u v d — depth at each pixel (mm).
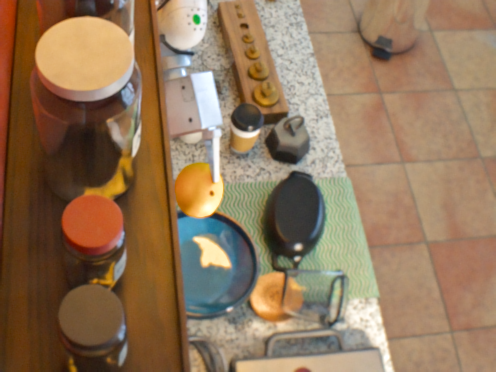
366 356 1191
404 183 2527
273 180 1469
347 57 2919
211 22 1758
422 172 2555
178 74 1156
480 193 2491
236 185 1461
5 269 756
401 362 2101
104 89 669
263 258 1355
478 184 2516
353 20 3055
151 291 740
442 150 2617
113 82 670
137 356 695
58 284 745
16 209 803
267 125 1559
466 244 2360
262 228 1397
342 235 1383
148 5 1011
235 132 1453
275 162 1498
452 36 2998
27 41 967
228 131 1550
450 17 3072
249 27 1689
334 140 1532
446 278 2281
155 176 832
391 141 2647
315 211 1366
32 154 851
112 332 603
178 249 758
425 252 2346
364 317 1273
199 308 1259
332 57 2919
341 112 2737
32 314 723
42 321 718
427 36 2997
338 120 2713
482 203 2464
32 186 823
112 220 673
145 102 901
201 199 1117
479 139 2646
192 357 1232
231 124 1456
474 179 2530
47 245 775
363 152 2617
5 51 881
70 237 662
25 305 730
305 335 1220
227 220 1352
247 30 1683
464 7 3114
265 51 1641
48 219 795
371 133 2672
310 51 1698
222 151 1516
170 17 1116
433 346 2130
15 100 903
